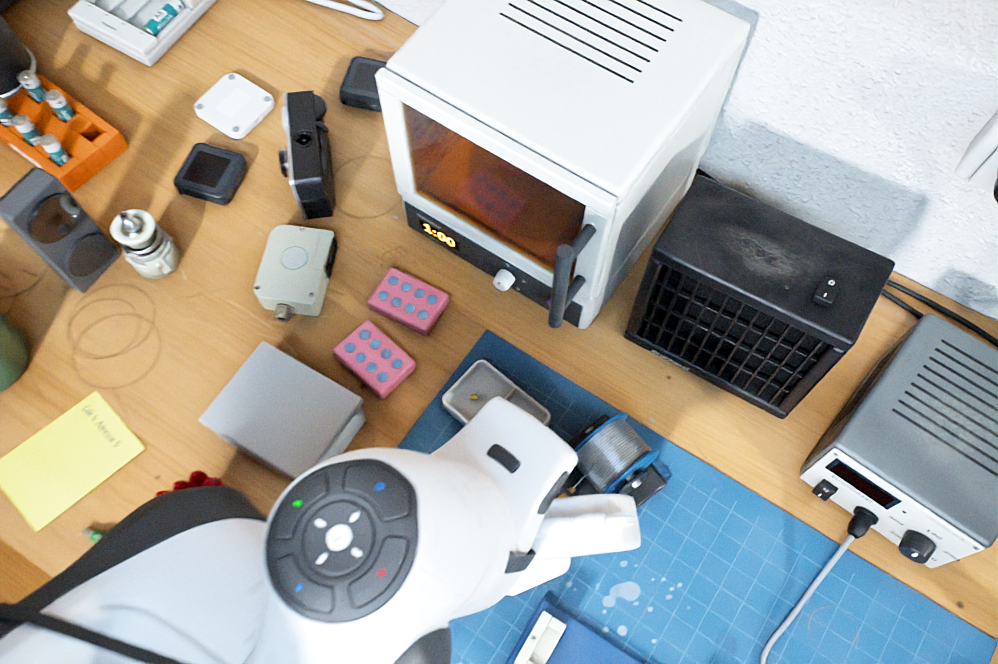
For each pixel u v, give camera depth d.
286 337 0.816
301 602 0.372
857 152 0.757
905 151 0.728
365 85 0.920
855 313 0.634
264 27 0.976
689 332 0.753
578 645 0.690
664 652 0.697
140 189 0.886
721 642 0.700
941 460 0.670
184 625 0.421
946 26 0.626
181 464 0.765
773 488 0.754
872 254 0.654
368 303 0.815
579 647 0.690
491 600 0.503
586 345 0.811
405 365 0.785
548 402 0.785
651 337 0.793
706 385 0.794
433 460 0.437
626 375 0.798
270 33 0.973
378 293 0.817
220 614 0.421
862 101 0.713
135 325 0.822
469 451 0.523
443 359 0.806
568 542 0.552
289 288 0.808
